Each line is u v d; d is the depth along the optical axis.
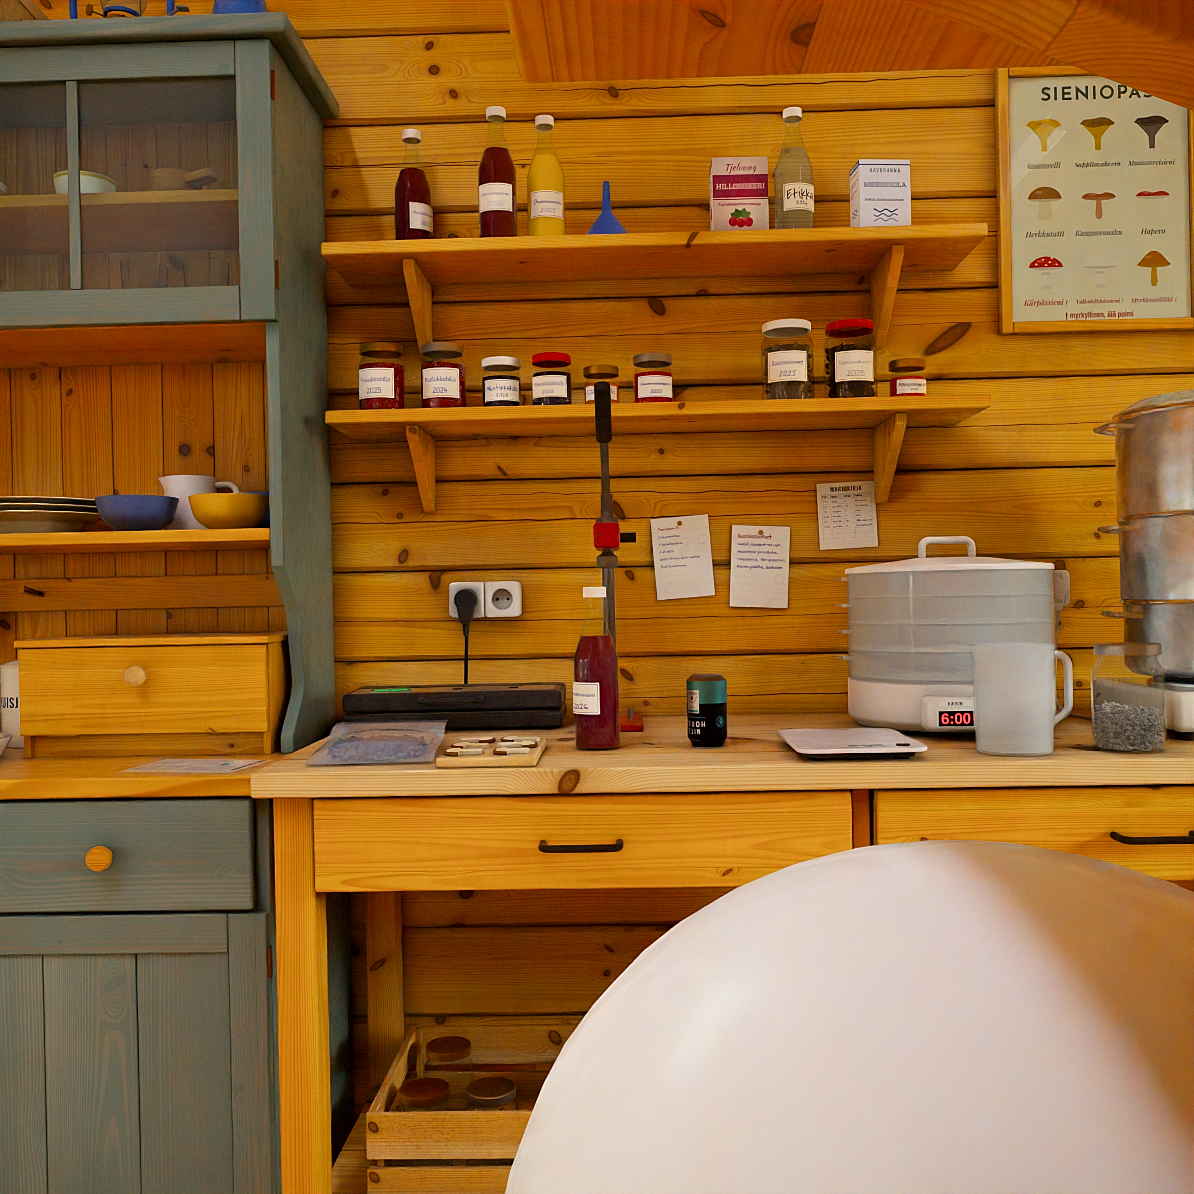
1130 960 0.164
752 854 1.449
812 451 2.031
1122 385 2.016
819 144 2.028
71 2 1.875
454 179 2.046
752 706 2.036
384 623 2.053
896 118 2.024
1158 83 0.222
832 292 2.048
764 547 2.029
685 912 2.041
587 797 1.454
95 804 1.577
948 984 0.161
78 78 1.736
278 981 1.484
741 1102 0.158
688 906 2.041
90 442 2.035
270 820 1.597
